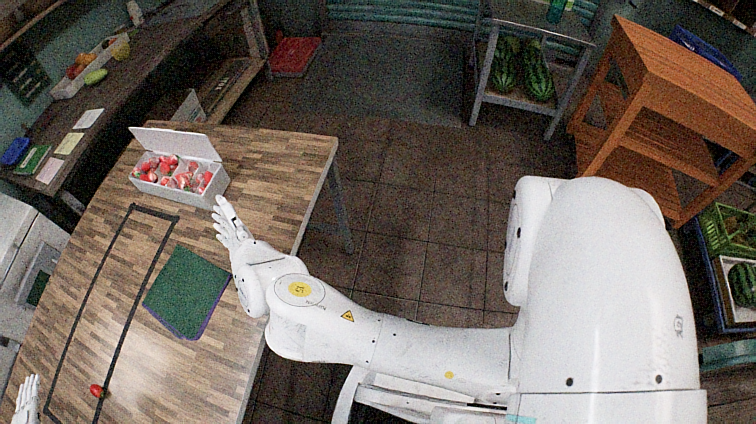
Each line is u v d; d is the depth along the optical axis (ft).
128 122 5.187
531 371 0.393
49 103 3.217
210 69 6.495
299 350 1.239
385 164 5.804
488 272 4.667
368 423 2.245
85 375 1.611
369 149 6.005
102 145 4.614
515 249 0.636
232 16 4.998
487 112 6.615
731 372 2.036
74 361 1.654
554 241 0.476
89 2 3.325
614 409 0.253
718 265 3.642
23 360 1.555
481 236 4.999
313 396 3.724
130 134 5.320
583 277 0.385
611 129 3.803
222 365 1.793
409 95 6.758
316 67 7.337
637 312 0.308
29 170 2.356
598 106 6.980
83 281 2.047
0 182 2.559
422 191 5.477
